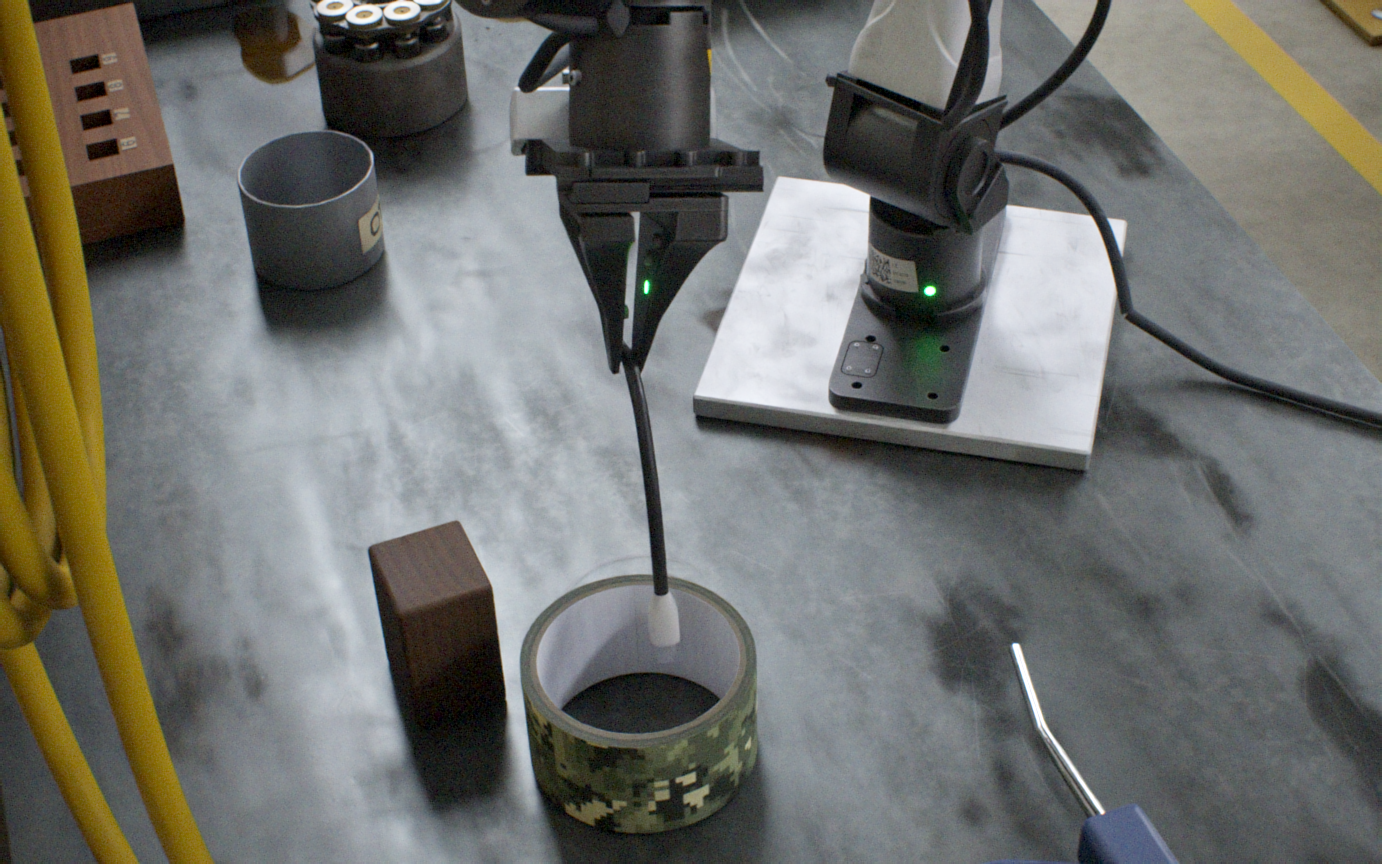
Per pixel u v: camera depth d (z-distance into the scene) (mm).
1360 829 926
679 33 833
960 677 1001
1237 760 958
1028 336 1167
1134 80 3068
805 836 933
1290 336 1187
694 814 935
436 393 1165
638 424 895
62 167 757
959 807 943
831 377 1129
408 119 1349
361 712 992
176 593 1053
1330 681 992
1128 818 898
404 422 1147
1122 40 3153
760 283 1208
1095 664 1005
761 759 967
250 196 1206
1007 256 1222
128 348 1201
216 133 1367
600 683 1004
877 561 1061
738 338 1171
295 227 1206
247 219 1226
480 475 1114
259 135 1364
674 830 937
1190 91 3045
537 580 1056
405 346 1196
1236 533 1069
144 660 1019
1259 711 980
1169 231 1264
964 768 960
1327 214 2812
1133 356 1176
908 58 1056
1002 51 1420
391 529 1085
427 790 956
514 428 1142
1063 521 1079
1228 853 919
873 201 1148
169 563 1069
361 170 1260
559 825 940
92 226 1271
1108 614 1029
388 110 1342
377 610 1042
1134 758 961
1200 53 3124
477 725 985
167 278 1250
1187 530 1072
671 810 927
